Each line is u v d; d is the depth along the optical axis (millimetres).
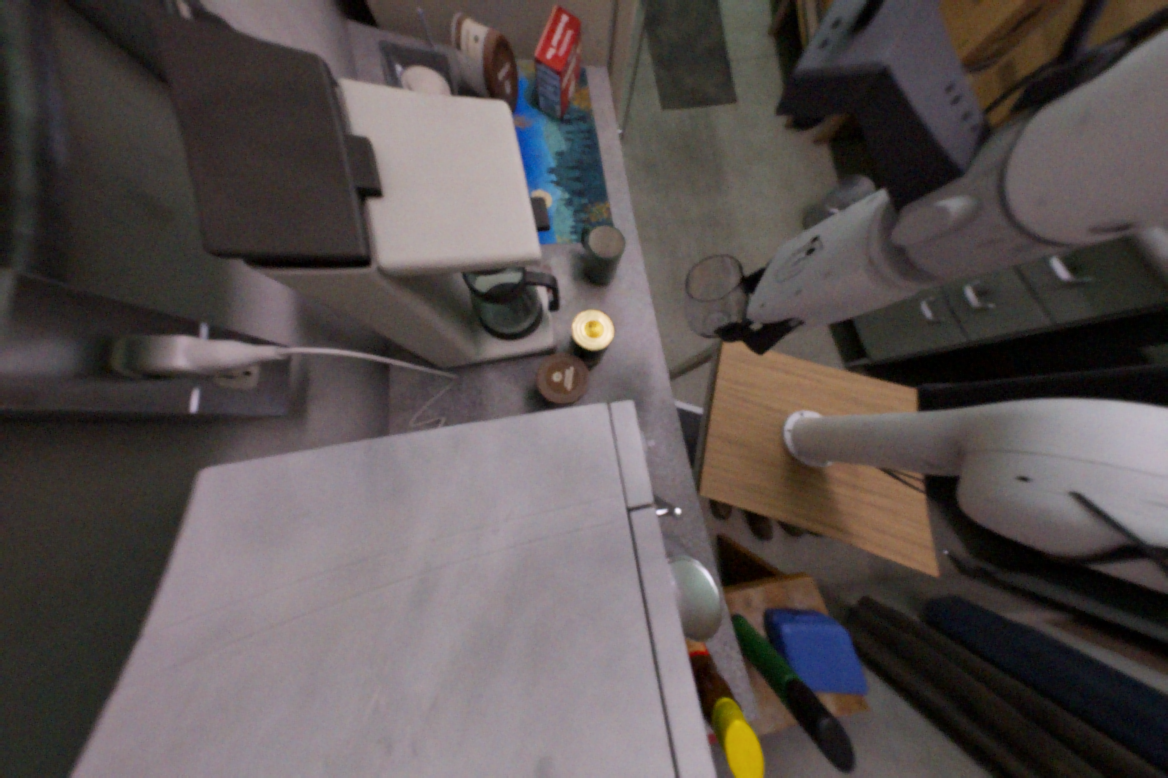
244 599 216
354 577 222
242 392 282
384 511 233
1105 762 828
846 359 1739
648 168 1892
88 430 254
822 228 255
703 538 518
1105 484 320
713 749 887
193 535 221
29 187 247
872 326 1553
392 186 255
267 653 212
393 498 236
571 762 217
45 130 260
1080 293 1115
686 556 421
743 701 474
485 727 215
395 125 269
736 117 2079
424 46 684
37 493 239
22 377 206
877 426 469
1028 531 336
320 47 604
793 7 2173
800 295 233
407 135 269
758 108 2117
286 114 245
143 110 329
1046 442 346
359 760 207
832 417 553
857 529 589
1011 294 1206
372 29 671
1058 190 150
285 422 362
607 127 717
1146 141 138
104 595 258
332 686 211
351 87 270
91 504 253
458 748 212
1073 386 929
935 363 1796
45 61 274
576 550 244
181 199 328
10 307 208
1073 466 331
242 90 244
